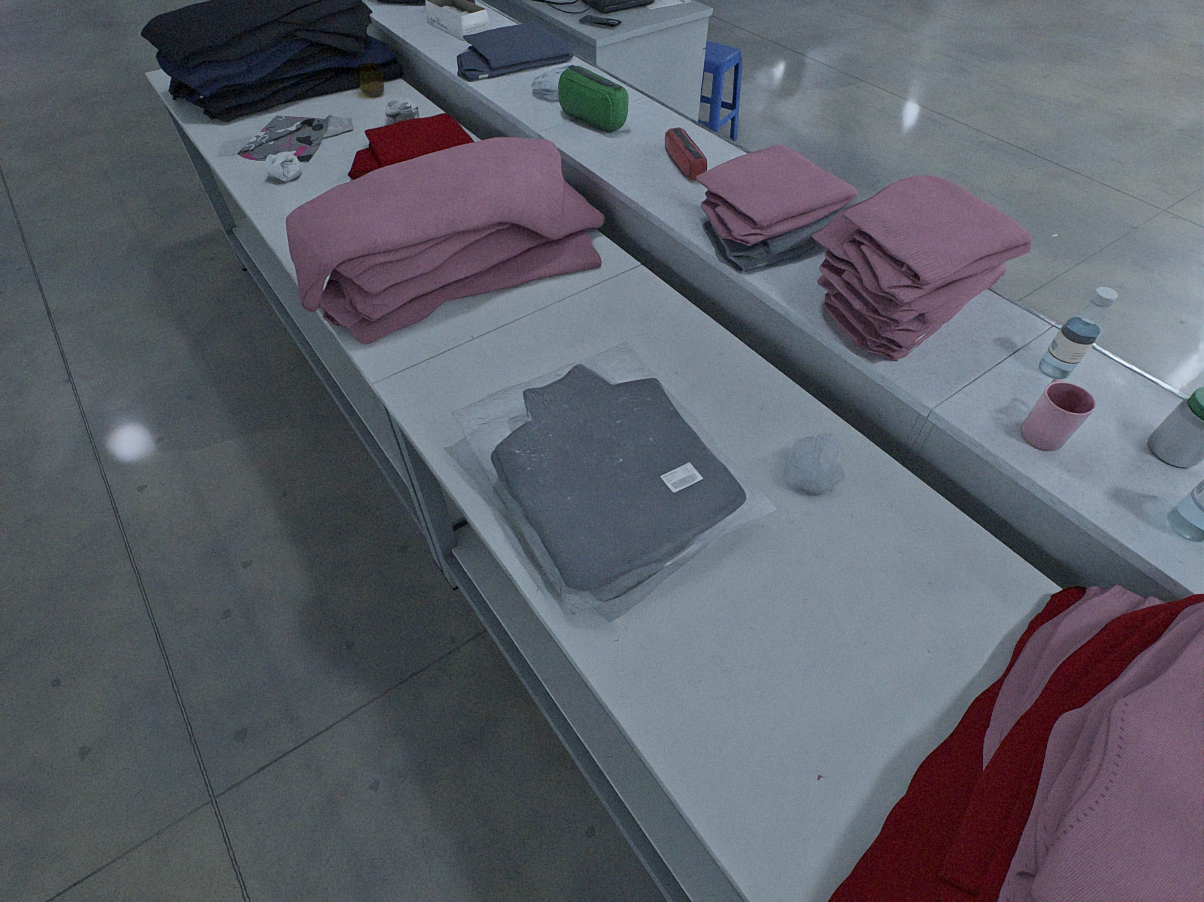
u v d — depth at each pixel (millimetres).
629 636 1056
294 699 1793
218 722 1755
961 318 1391
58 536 2115
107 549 2086
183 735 1734
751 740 957
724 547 1159
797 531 1179
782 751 947
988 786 767
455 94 2224
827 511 1206
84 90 4175
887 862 823
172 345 2682
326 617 1942
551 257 1652
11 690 1807
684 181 1737
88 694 1801
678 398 1384
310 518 2159
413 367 1442
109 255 3069
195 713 1769
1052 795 683
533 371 1434
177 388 2530
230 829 1598
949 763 893
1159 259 3056
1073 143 3750
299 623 1930
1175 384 2547
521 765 1689
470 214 1475
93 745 1718
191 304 2846
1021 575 1125
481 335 1512
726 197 1513
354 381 2269
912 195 1343
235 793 1647
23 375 2573
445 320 1541
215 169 1974
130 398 2497
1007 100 4095
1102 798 656
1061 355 1237
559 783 1662
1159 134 3818
